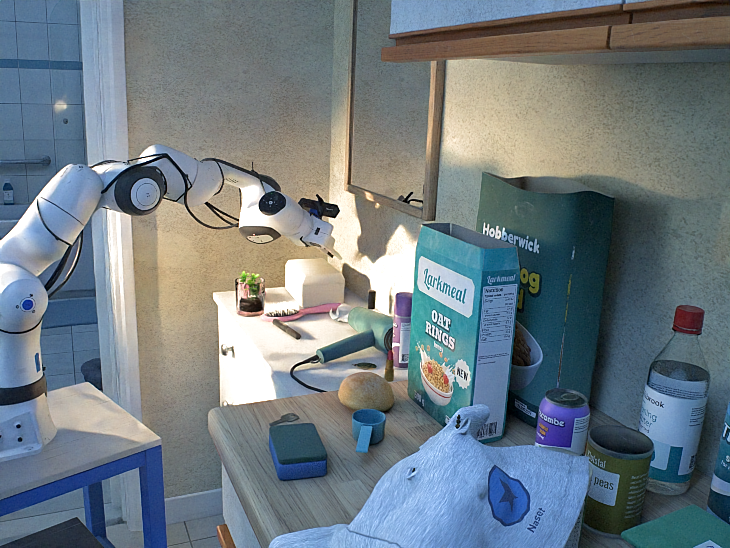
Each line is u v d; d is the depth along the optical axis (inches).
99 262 81.21
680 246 37.11
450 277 38.74
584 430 34.30
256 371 63.96
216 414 41.28
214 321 83.71
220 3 74.56
